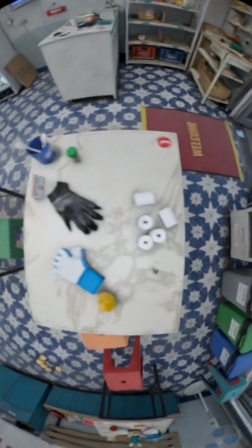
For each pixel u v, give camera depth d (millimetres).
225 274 1174
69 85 991
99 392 1157
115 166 505
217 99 1168
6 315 1198
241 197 1253
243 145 1278
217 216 1245
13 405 490
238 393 611
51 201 485
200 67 1078
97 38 481
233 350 799
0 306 1201
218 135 1273
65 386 1161
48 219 498
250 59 416
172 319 486
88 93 1153
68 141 509
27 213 498
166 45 887
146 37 873
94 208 488
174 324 485
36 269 491
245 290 856
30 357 1177
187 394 1138
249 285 821
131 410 859
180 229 498
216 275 1226
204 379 1050
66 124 1275
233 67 767
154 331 484
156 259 494
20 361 1170
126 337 808
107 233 497
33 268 491
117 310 487
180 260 494
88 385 1167
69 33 391
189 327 1206
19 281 1216
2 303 1203
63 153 507
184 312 1213
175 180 504
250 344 670
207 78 994
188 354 1192
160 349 1196
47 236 496
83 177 503
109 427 442
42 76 1322
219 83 987
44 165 505
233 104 1103
